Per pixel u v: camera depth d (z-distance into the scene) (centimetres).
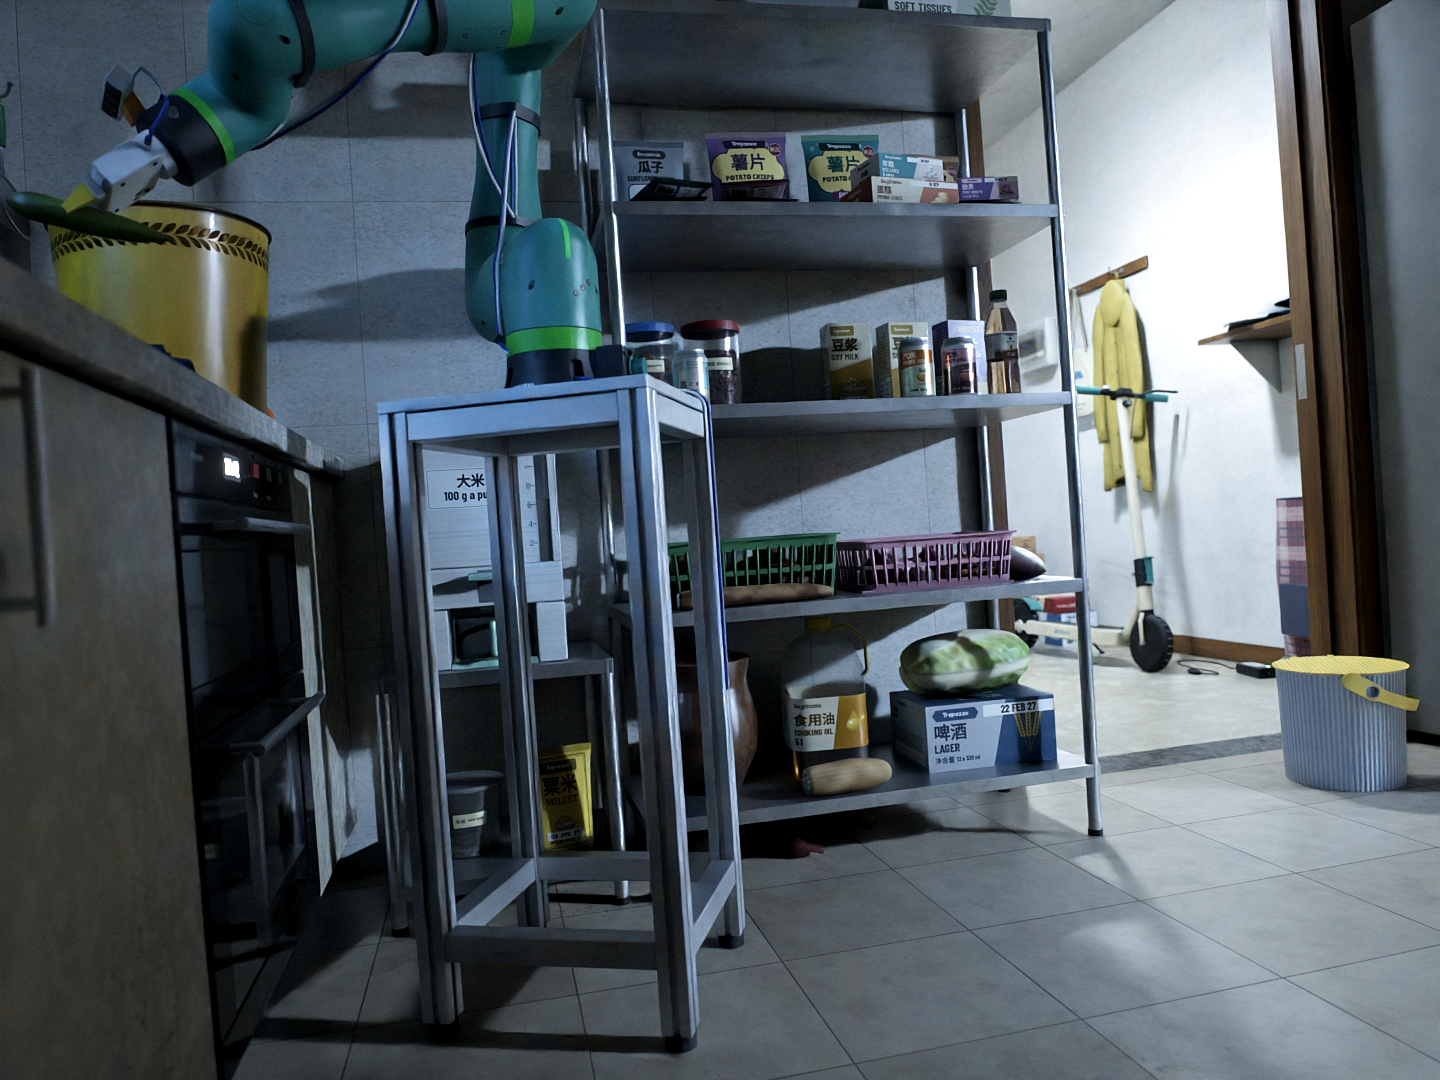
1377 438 253.3
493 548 158.5
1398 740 207.1
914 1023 125.3
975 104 228.0
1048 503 503.2
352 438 200.0
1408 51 231.0
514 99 153.1
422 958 129.2
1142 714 299.3
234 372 143.0
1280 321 314.4
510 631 158.3
